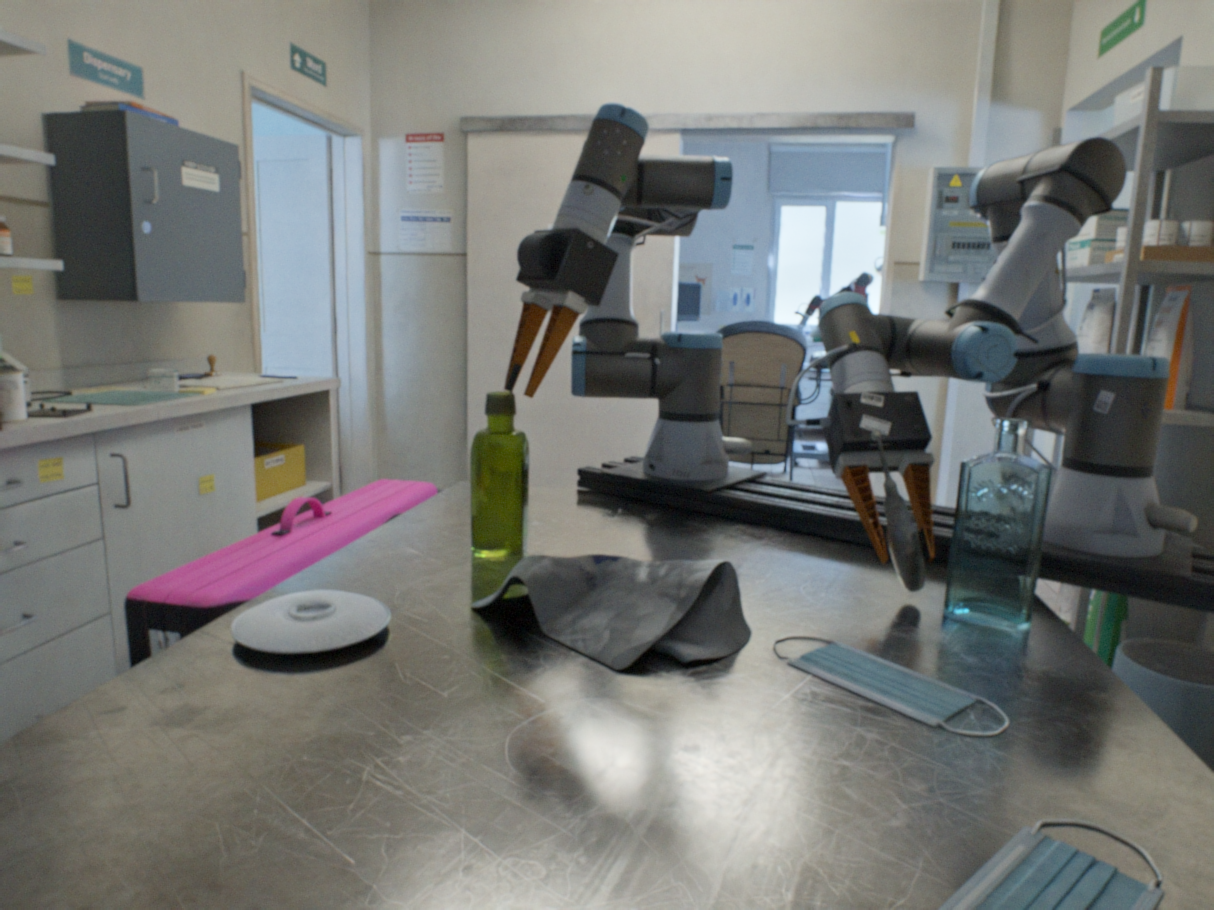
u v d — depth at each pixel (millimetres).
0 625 1616
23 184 2135
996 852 407
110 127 2139
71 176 2188
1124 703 571
